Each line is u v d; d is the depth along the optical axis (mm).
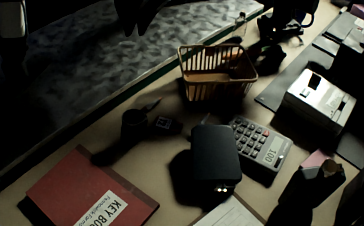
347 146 594
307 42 876
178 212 494
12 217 465
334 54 728
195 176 510
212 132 552
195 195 517
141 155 570
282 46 847
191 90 691
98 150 574
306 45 863
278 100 681
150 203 487
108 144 584
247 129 600
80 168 526
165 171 548
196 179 507
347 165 563
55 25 844
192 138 549
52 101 621
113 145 583
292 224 479
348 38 678
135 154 571
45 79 671
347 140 605
